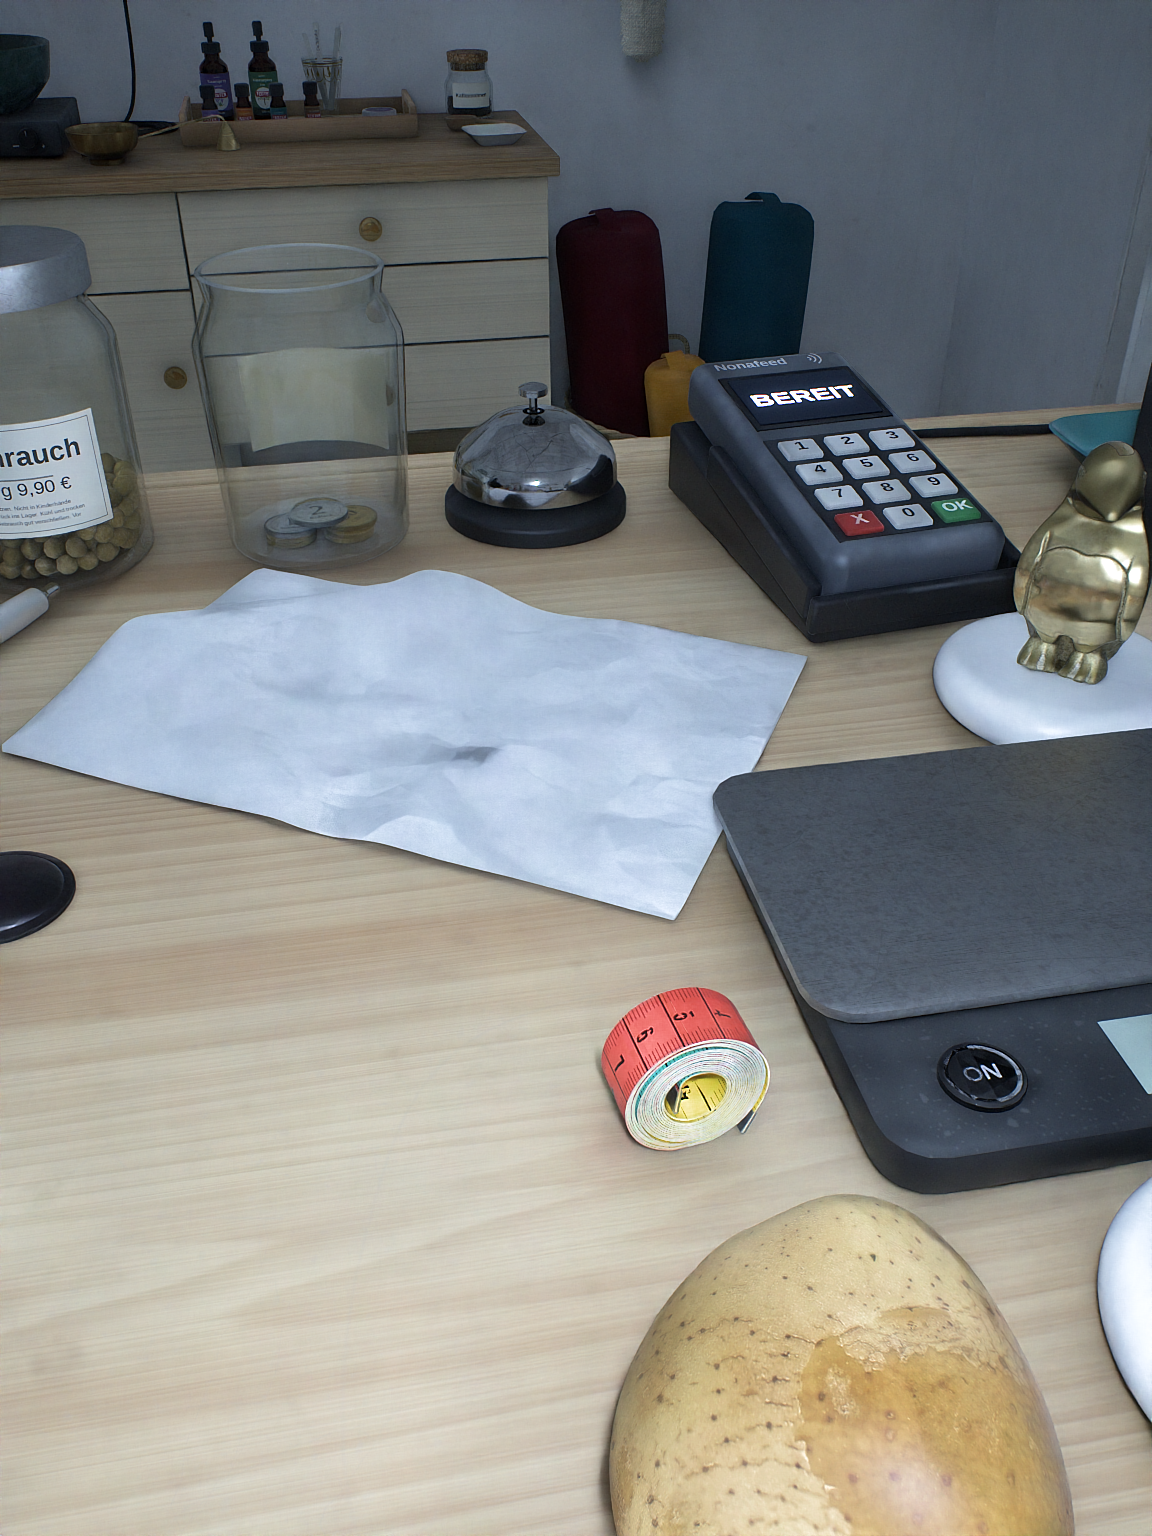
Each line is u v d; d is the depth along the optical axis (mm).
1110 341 2166
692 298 2611
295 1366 282
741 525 576
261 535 621
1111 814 403
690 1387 224
